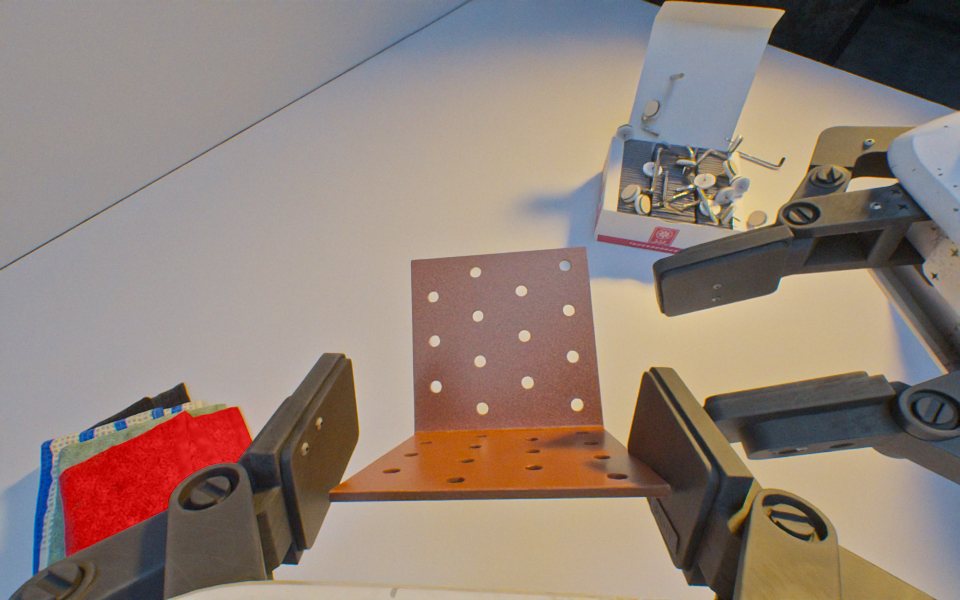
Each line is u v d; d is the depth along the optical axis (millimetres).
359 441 439
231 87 660
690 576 87
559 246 561
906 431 96
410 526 397
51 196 572
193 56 599
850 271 524
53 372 493
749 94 713
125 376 487
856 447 108
